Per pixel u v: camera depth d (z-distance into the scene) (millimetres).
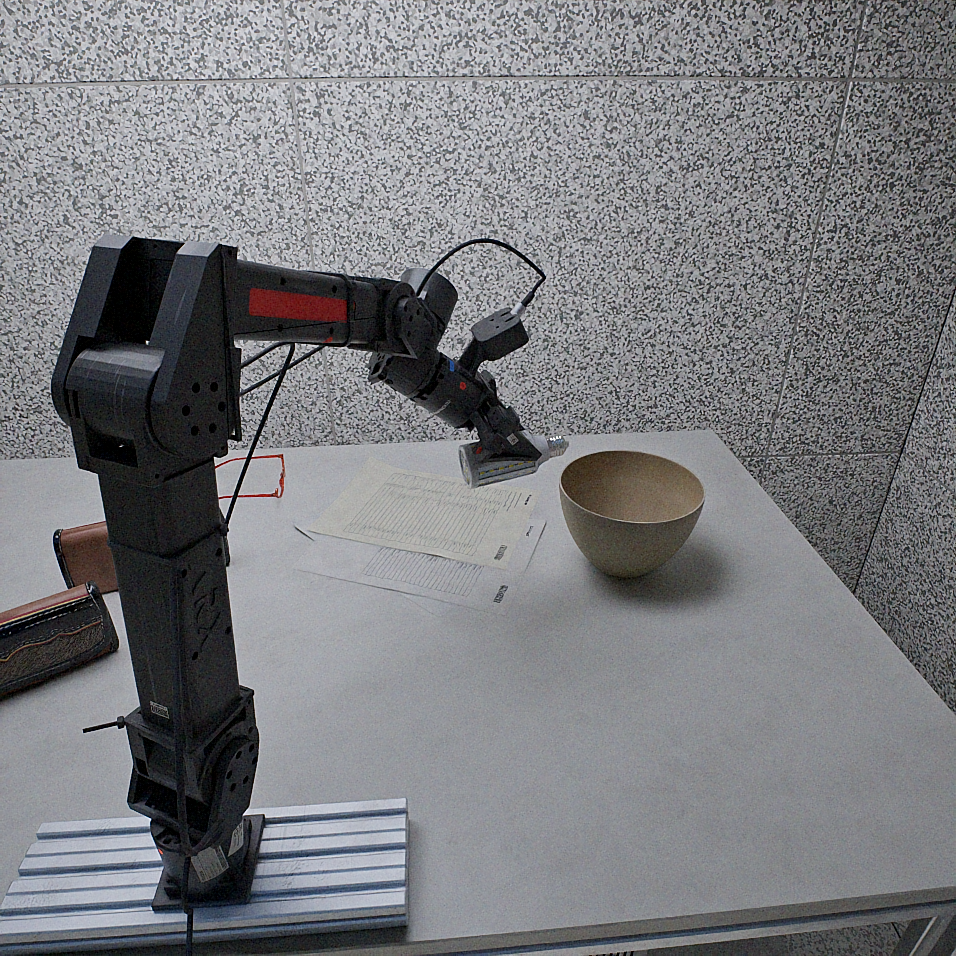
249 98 1052
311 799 604
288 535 963
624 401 1348
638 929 517
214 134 1074
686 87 1080
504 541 944
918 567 1401
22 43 997
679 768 629
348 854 534
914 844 562
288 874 516
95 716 684
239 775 472
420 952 507
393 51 1033
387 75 1048
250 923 491
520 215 1163
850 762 632
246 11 996
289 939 502
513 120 1090
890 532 1490
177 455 377
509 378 1310
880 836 568
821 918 558
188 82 1038
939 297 1278
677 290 1243
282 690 714
